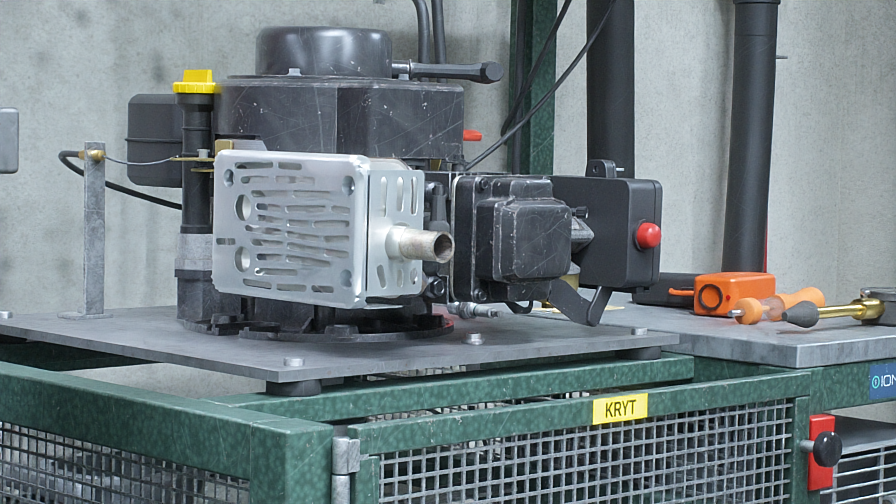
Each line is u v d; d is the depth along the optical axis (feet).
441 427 4.148
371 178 4.485
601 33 7.582
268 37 5.192
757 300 5.680
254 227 4.818
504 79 8.171
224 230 4.843
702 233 9.177
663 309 6.108
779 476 5.063
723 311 5.846
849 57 9.875
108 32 6.770
